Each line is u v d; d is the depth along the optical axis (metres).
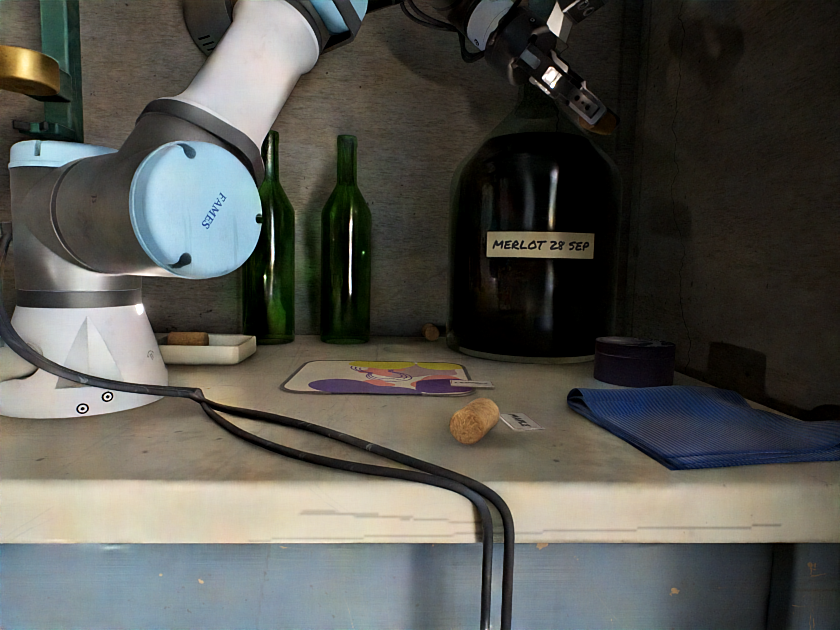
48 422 0.397
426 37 0.865
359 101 0.870
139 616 0.352
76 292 0.420
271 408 0.447
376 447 0.343
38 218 0.399
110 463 0.322
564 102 0.593
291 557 0.353
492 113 0.881
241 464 0.325
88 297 0.425
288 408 0.449
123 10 0.841
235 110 0.395
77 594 0.349
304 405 0.459
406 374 0.585
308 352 0.720
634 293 0.886
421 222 0.892
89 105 0.852
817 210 0.506
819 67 0.507
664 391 0.460
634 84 0.886
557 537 0.309
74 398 0.409
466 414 0.362
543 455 0.352
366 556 0.355
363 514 0.302
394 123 0.875
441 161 0.884
